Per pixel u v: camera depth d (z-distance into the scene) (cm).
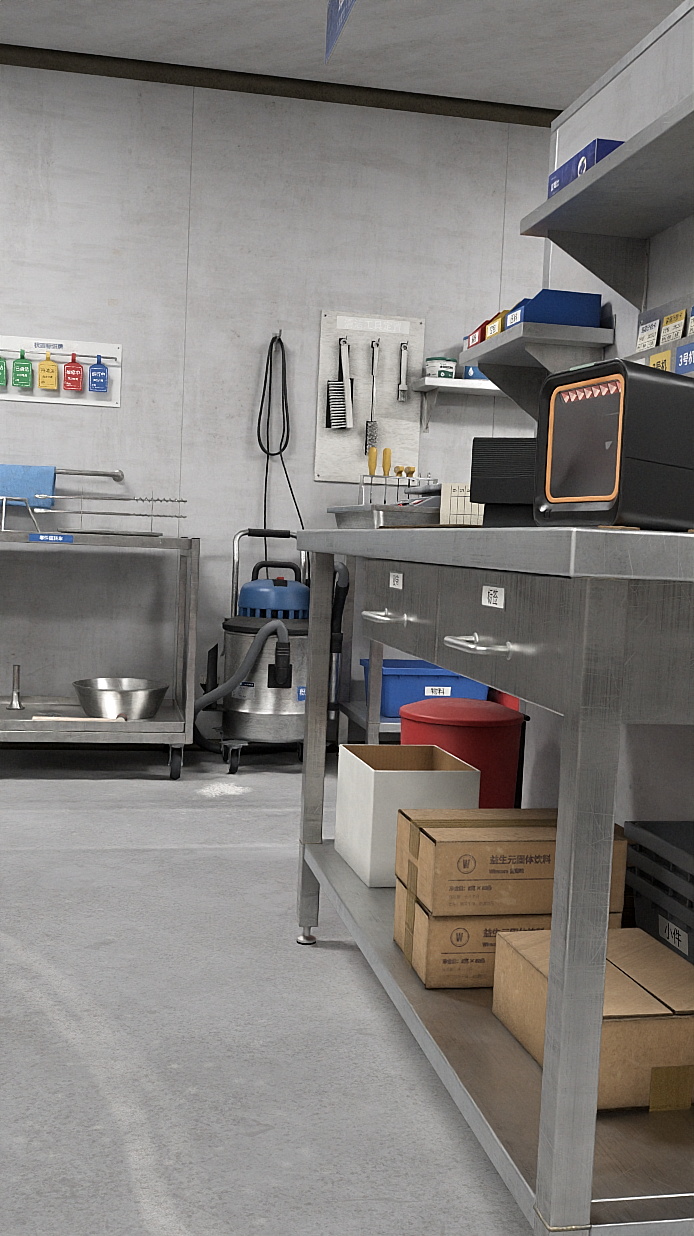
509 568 111.4
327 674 230.4
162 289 427.6
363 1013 201.1
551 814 175.2
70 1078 172.5
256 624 395.9
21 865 280.3
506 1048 140.9
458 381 432.2
